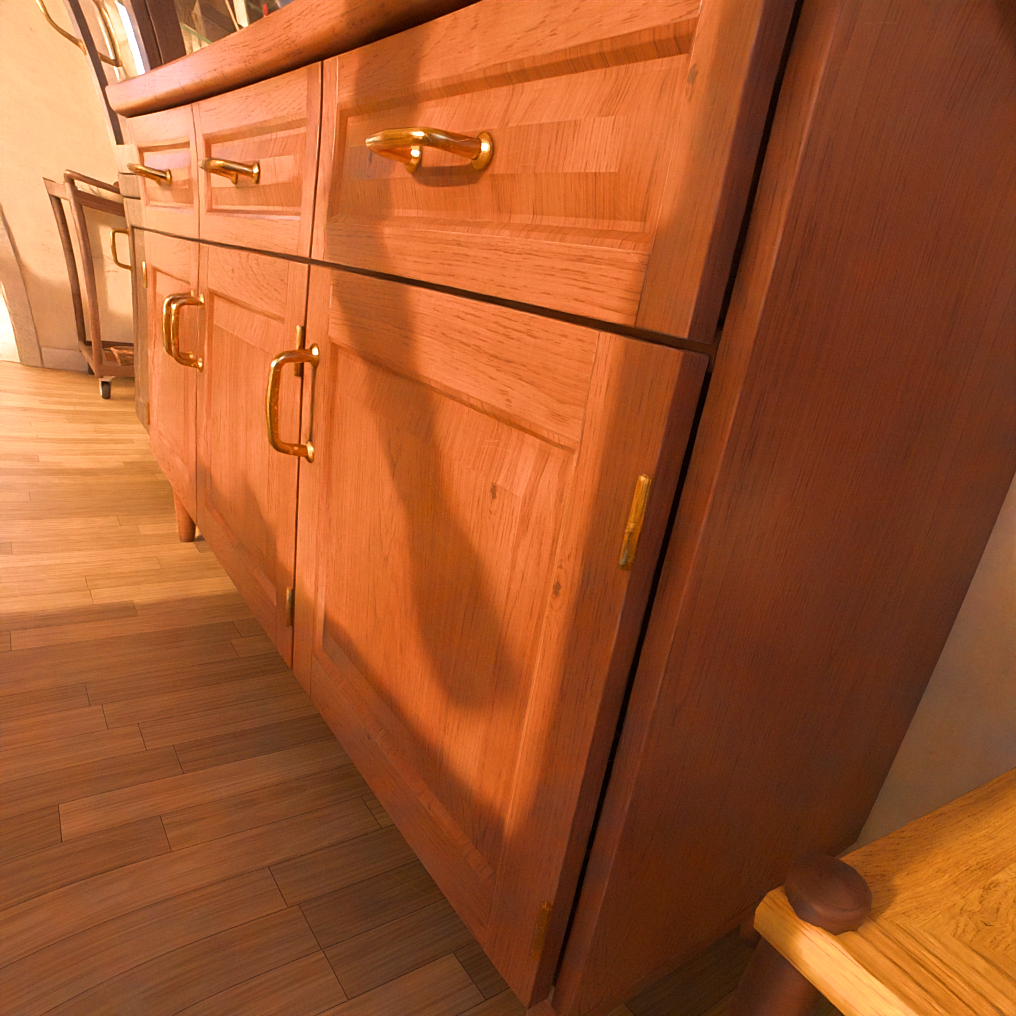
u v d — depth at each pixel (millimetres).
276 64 648
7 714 946
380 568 593
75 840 777
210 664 1160
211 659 1175
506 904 486
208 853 800
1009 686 649
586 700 392
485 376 436
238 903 746
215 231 910
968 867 354
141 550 1503
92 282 2449
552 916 447
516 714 462
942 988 277
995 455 559
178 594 1357
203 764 937
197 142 932
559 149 361
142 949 675
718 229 294
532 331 394
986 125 355
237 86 775
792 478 374
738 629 404
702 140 289
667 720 395
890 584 522
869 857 351
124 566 1418
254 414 833
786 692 483
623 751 404
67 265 2849
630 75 326
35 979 647
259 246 764
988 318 450
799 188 285
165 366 1273
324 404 651
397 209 519
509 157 395
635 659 990
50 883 726
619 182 333
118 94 1186
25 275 2851
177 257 1112
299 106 635
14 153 2749
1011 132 373
